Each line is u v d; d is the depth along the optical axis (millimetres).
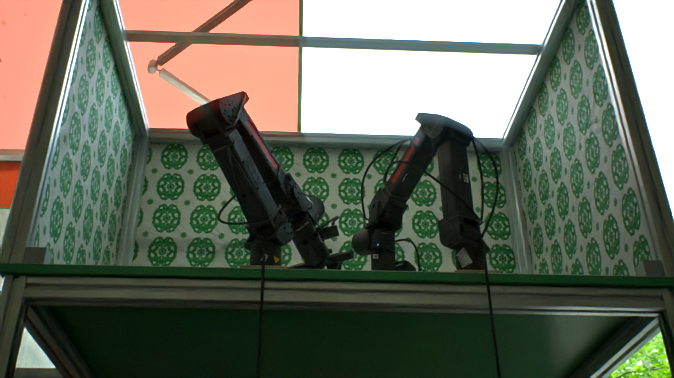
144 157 2555
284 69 3881
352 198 2559
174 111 3978
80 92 1910
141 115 2498
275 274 1426
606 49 1781
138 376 1919
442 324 1624
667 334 1442
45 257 1424
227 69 3876
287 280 1432
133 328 1639
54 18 3736
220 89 3927
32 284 1406
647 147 1628
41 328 1523
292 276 1426
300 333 1667
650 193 1566
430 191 2589
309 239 1634
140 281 1415
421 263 2443
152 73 3702
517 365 1853
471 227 1561
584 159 2002
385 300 1421
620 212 1774
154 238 2441
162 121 4004
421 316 1585
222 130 1458
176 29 3774
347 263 2430
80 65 1904
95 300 1404
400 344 1727
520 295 1451
